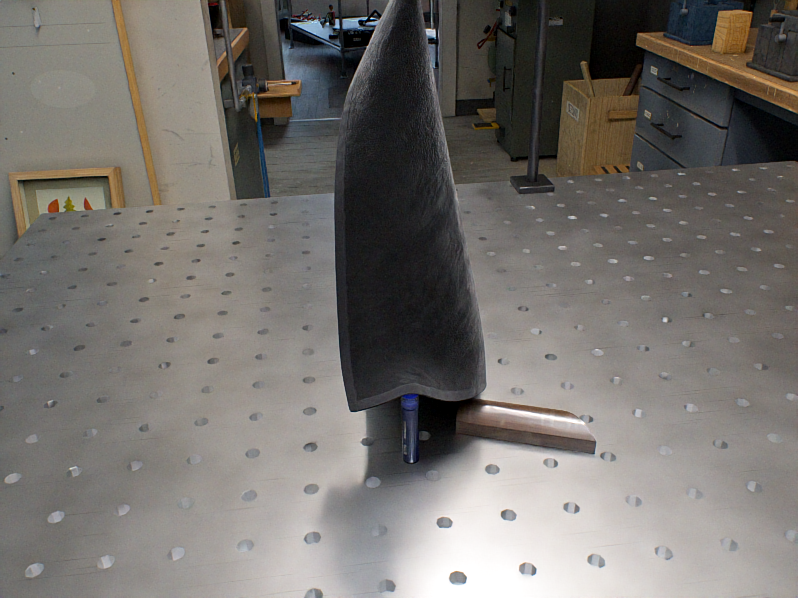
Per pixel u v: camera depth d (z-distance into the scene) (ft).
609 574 1.591
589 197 3.681
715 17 6.965
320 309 2.709
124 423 2.124
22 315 2.736
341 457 1.963
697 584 1.561
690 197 3.639
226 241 3.311
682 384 2.216
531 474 1.881
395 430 2.059
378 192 1.672
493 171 12.508
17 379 2.375
